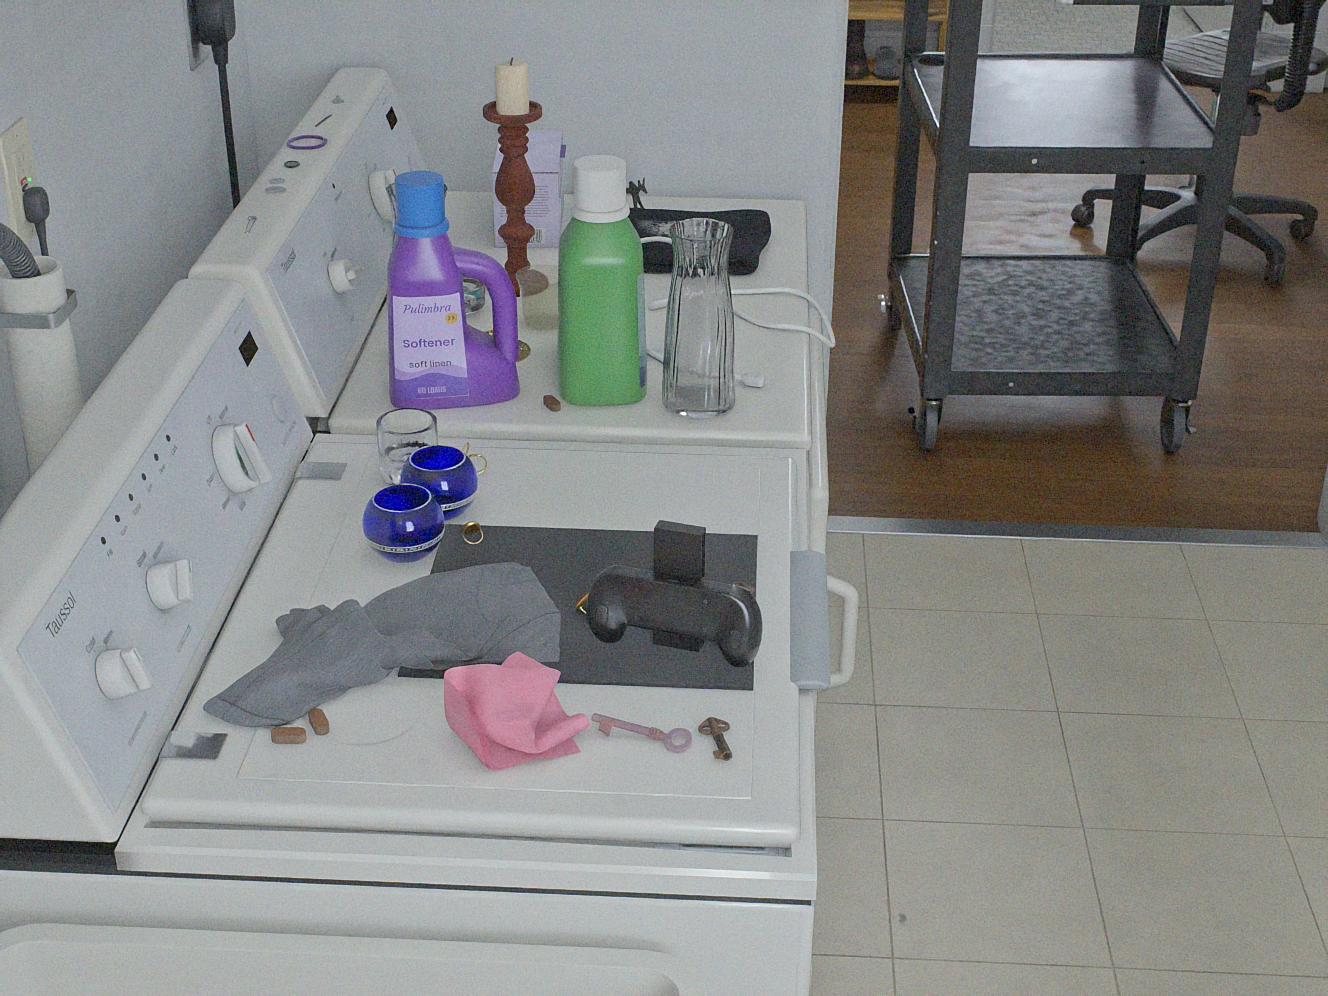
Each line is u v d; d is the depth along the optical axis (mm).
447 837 1418
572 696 1557
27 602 1381
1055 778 2981
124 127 2139
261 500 1819
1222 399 4192
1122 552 3600
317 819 1430
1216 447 3988
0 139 1783
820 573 1736
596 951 1390
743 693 1563
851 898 2728
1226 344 4454
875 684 3205
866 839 2845
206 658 1767
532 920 1417
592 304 2008
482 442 1986
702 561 1579
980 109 3833
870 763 3011
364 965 1389
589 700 1553
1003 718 3122
